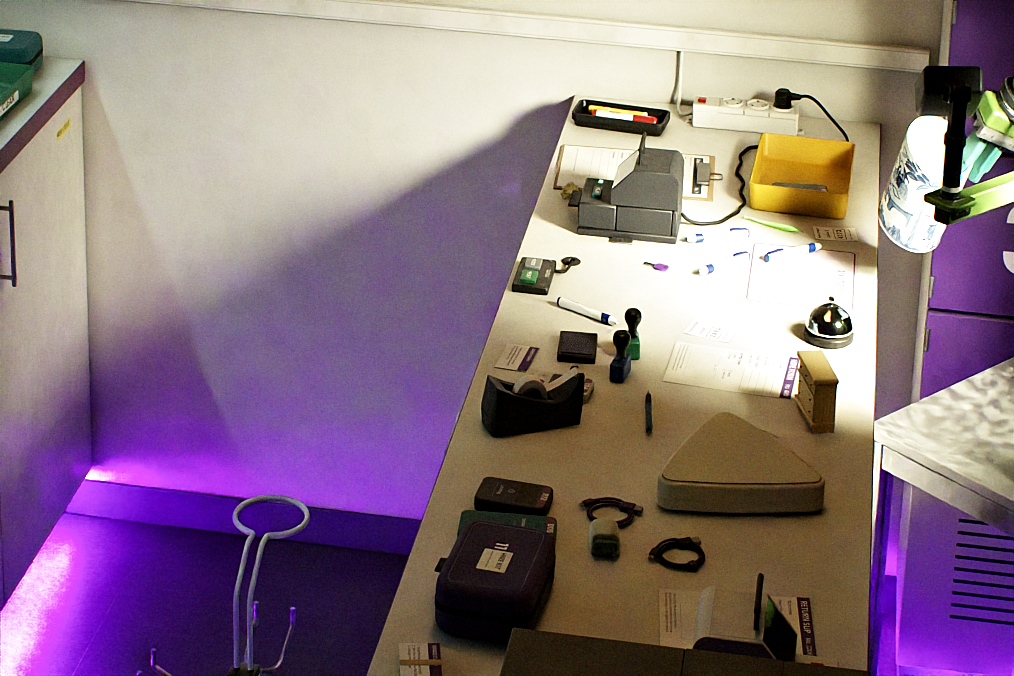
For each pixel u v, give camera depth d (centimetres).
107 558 541.4
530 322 407.4
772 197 453.3
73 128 522.7
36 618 518.1
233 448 547.2
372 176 522.1
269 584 534.1
